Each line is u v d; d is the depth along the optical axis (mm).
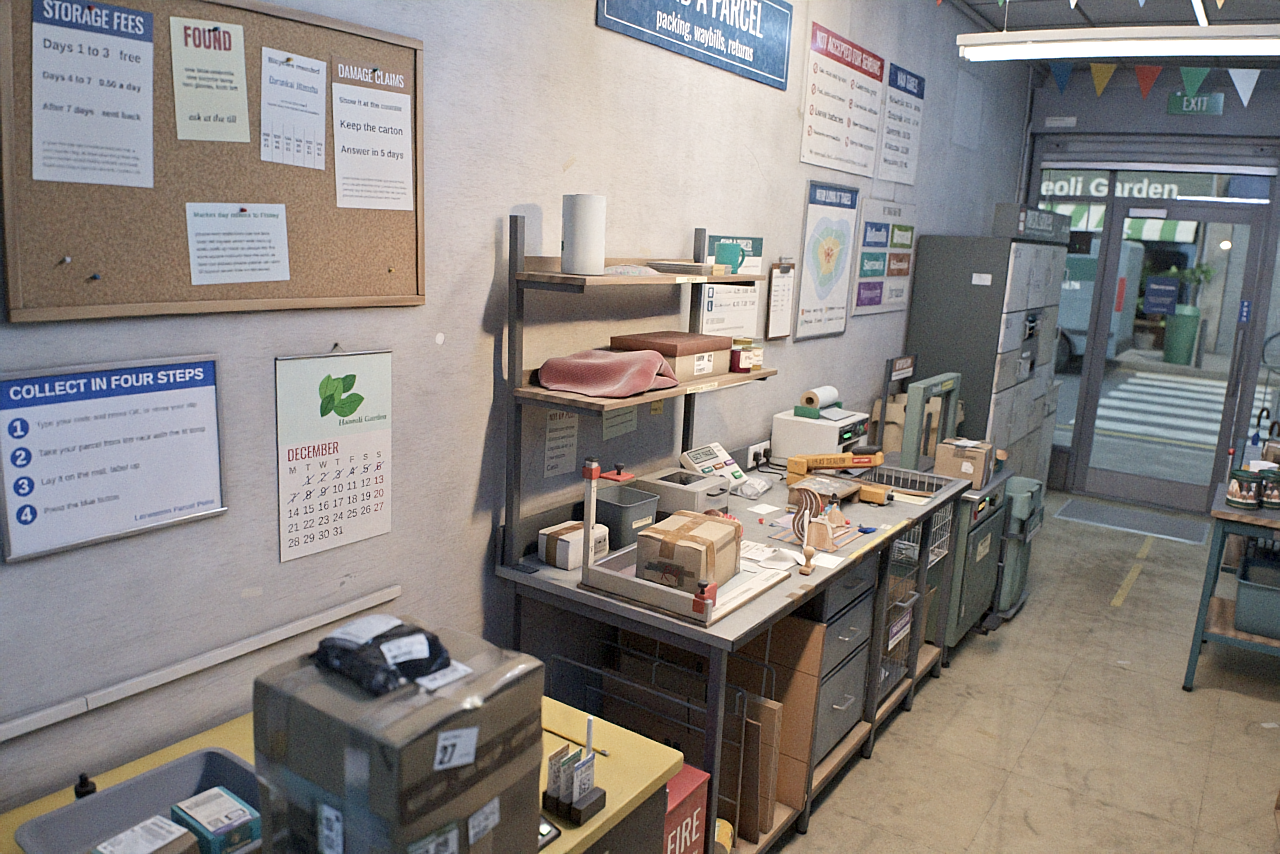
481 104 2272
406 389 2213
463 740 1207
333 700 1210
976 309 4901
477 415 2427
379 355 2126
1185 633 4506
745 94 3306
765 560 2653
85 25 1490
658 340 2677
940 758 3312
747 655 2792
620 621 2341
